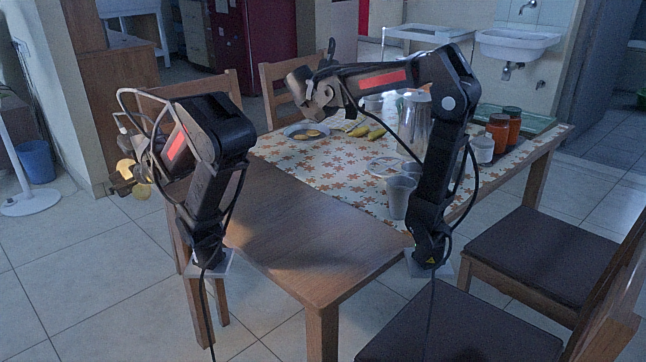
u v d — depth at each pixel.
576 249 1.468
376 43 6.777
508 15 2.983
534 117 1.649
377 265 0.942
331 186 1.252
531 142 1.504
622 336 0.602
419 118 1.341
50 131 2.992
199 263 0.915
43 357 1.653
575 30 2.793
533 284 1.331
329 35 4.540
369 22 6.651
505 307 1.841
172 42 5.894
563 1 2.716
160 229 2.393
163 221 2.462
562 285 1.310
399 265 2.093
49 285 2.007
